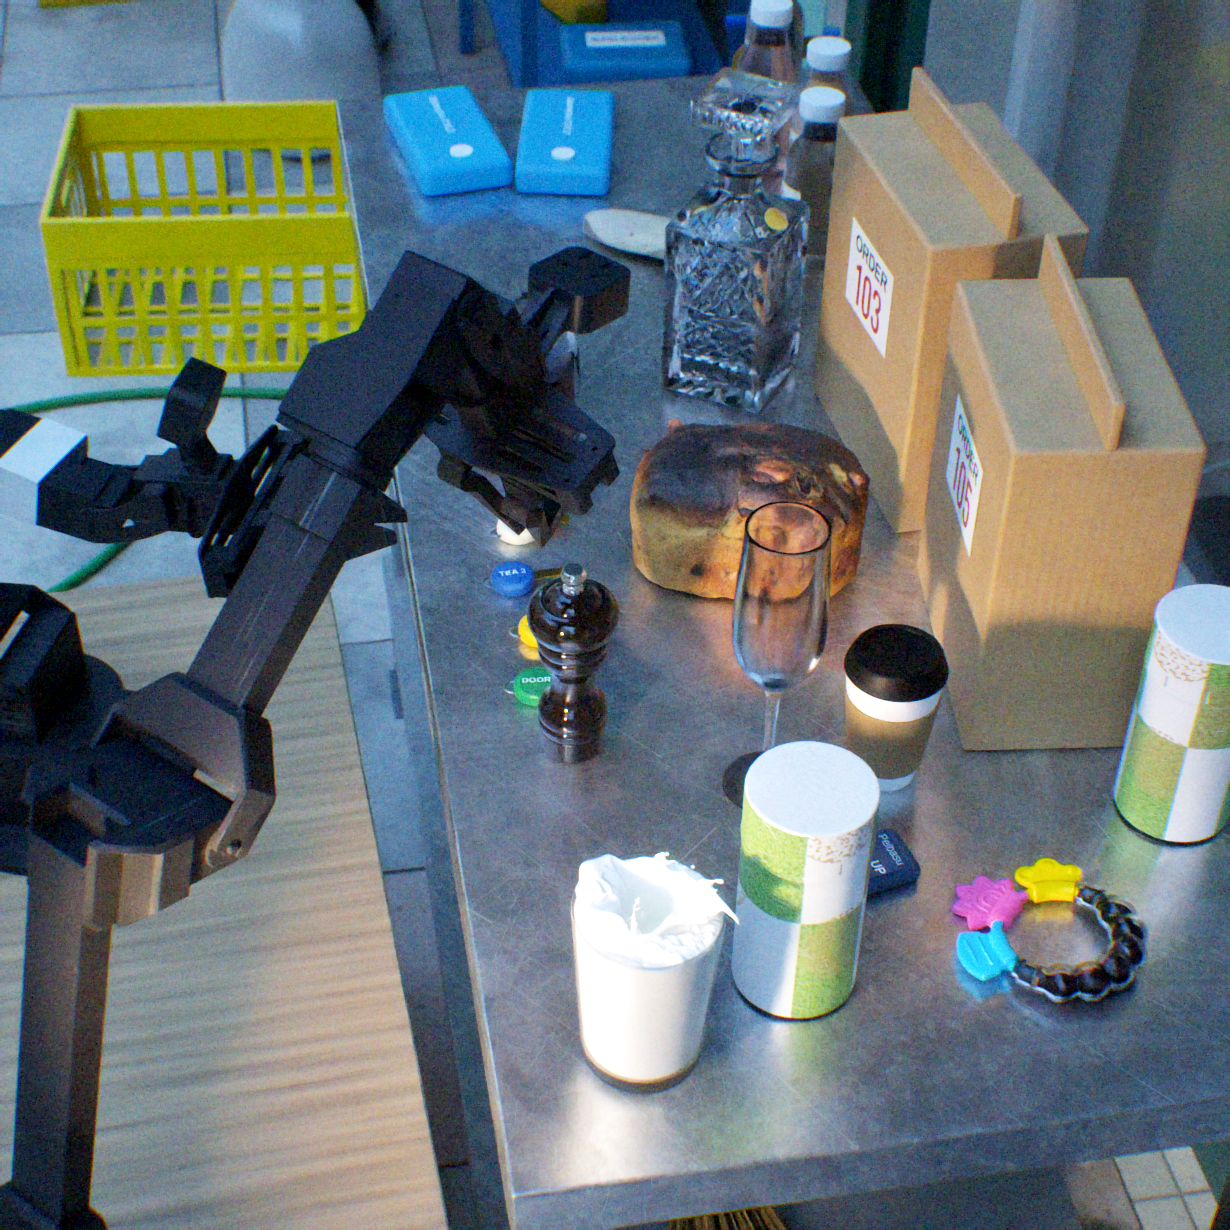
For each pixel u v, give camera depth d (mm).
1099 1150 1229
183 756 1084
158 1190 1387
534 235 1952
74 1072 1097
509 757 1423
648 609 1544
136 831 1038
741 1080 1222
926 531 1540
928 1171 1213
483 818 1379
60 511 1464
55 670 1597
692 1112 1204
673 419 1593
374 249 1928
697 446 1537
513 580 1548
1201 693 1287
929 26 2340
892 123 1595
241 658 1090
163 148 3306
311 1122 1430
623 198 2007
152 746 1694
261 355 3193
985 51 2372
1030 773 1419
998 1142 1206
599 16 3393
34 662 1572
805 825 1160
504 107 2146
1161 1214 2066
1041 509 1302
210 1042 1481
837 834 1156
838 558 1522
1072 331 1342
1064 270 1370
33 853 1057
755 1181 1189
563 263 1205
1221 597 1317
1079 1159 1232
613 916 1146
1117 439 1271
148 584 1864
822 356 1723
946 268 1469
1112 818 1388
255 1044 1480
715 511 1504
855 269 1611
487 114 2134
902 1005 1266
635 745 1434
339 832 1637
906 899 1331
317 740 1715
